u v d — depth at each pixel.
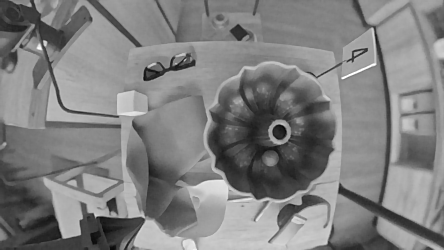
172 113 0.302
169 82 0.328
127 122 0.322
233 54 0.331
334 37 1.107
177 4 0.942
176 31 1.017
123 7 0.414
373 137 1.054
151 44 0.690
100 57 0.368
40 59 0.159
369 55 0.141
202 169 0.317
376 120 1.063
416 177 0.634
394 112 0.949
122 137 0.320
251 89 0.305
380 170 1.034
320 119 0.267
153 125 0.321
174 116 0.302
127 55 0.509
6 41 0.064
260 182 0.269
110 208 0.447
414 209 0.560
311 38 1.104
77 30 0.160
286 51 0.332
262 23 1.109
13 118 0.163
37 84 0.156
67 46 0.164
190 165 0.297
